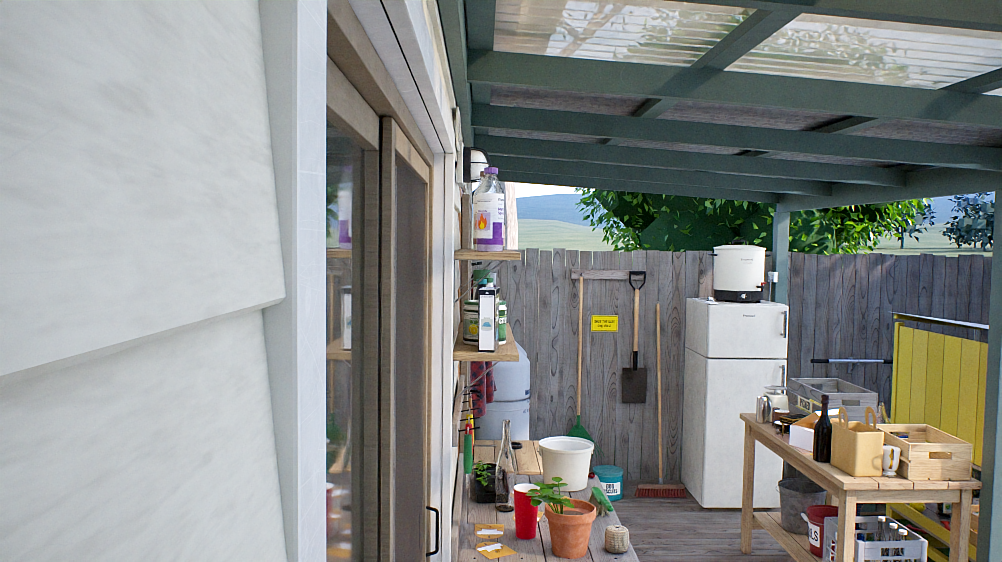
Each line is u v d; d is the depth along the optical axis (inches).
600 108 127.12
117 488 8.07
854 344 231.89
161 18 9.12
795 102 88.02
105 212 7.38
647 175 191.01
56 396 7.08
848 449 134.54
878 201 169.22
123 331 7.56
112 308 7.37
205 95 10.45
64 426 7.17
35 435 6.70
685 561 177.02
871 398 163.61
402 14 33.61
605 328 229.46
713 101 88.43
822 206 197.45
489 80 87.02
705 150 166.81
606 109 129.39
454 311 107.73
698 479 213.77
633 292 229.28
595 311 229.30
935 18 53.70
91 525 7.49
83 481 7.42
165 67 9.13
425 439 84.56
